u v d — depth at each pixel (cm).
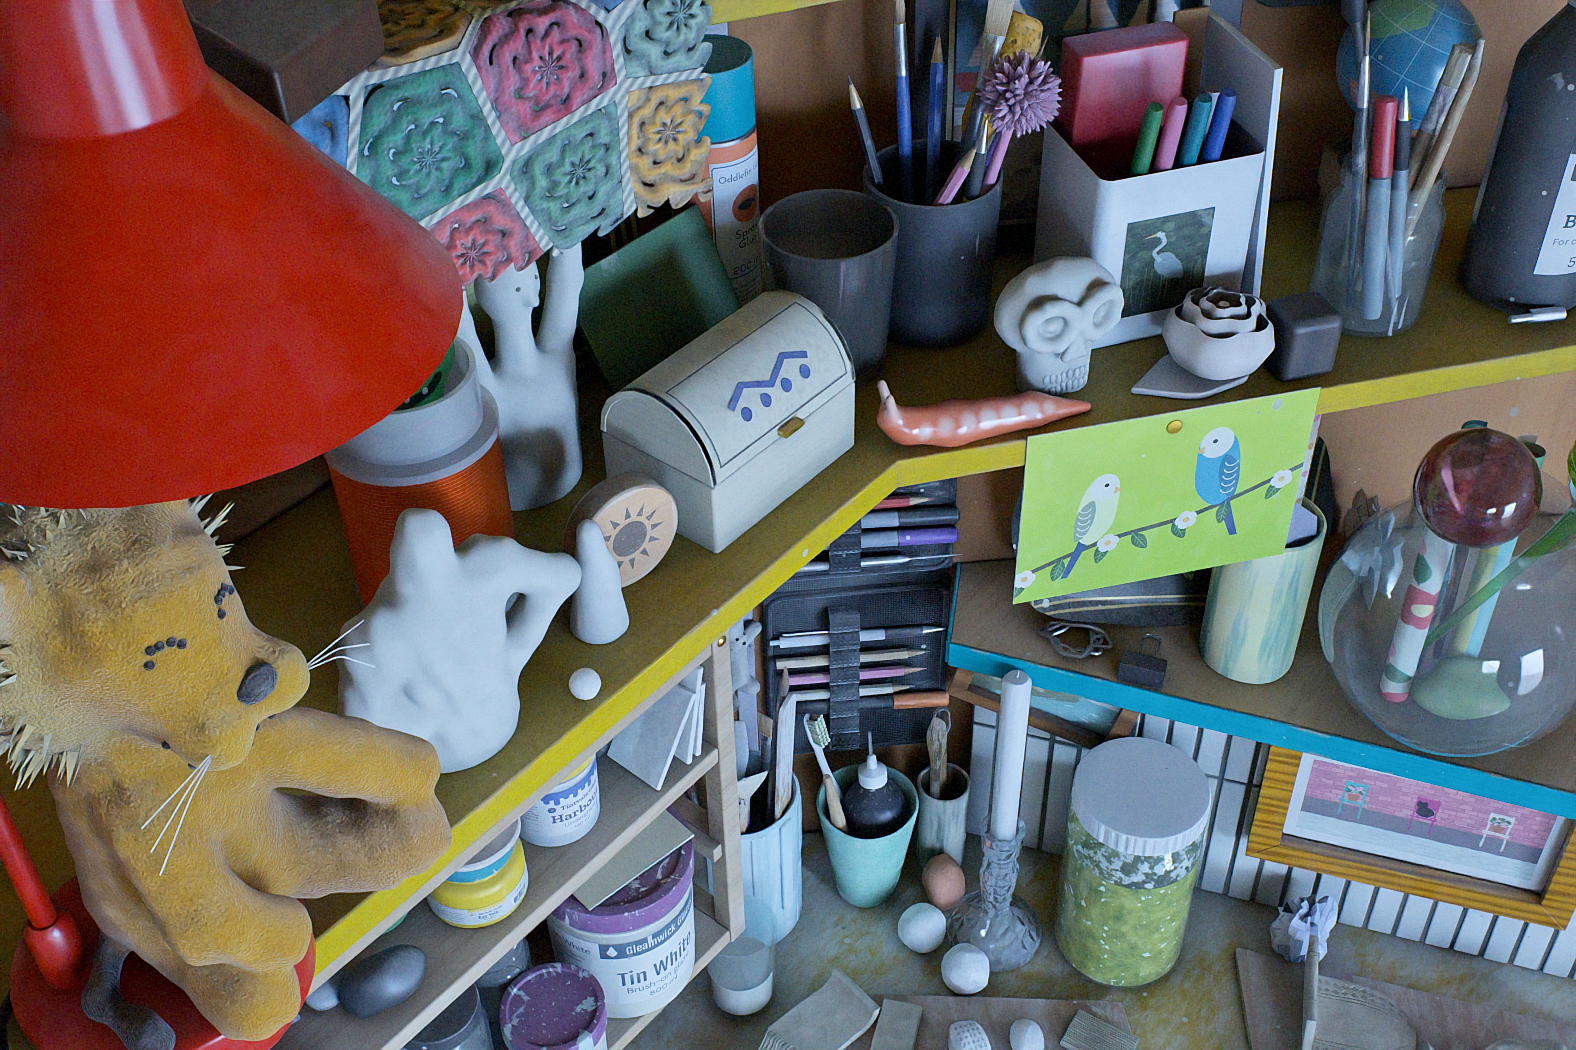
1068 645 129.7
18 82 47.1
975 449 99.0
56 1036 67.2
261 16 58.8
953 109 107.9
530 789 82.2
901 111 103.2
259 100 58.3
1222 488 105.7
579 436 96.0
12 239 48.2
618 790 119.2
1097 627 130.9
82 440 48.2
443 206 66.7
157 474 48.4
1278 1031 139.6
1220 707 125.3
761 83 109.8
